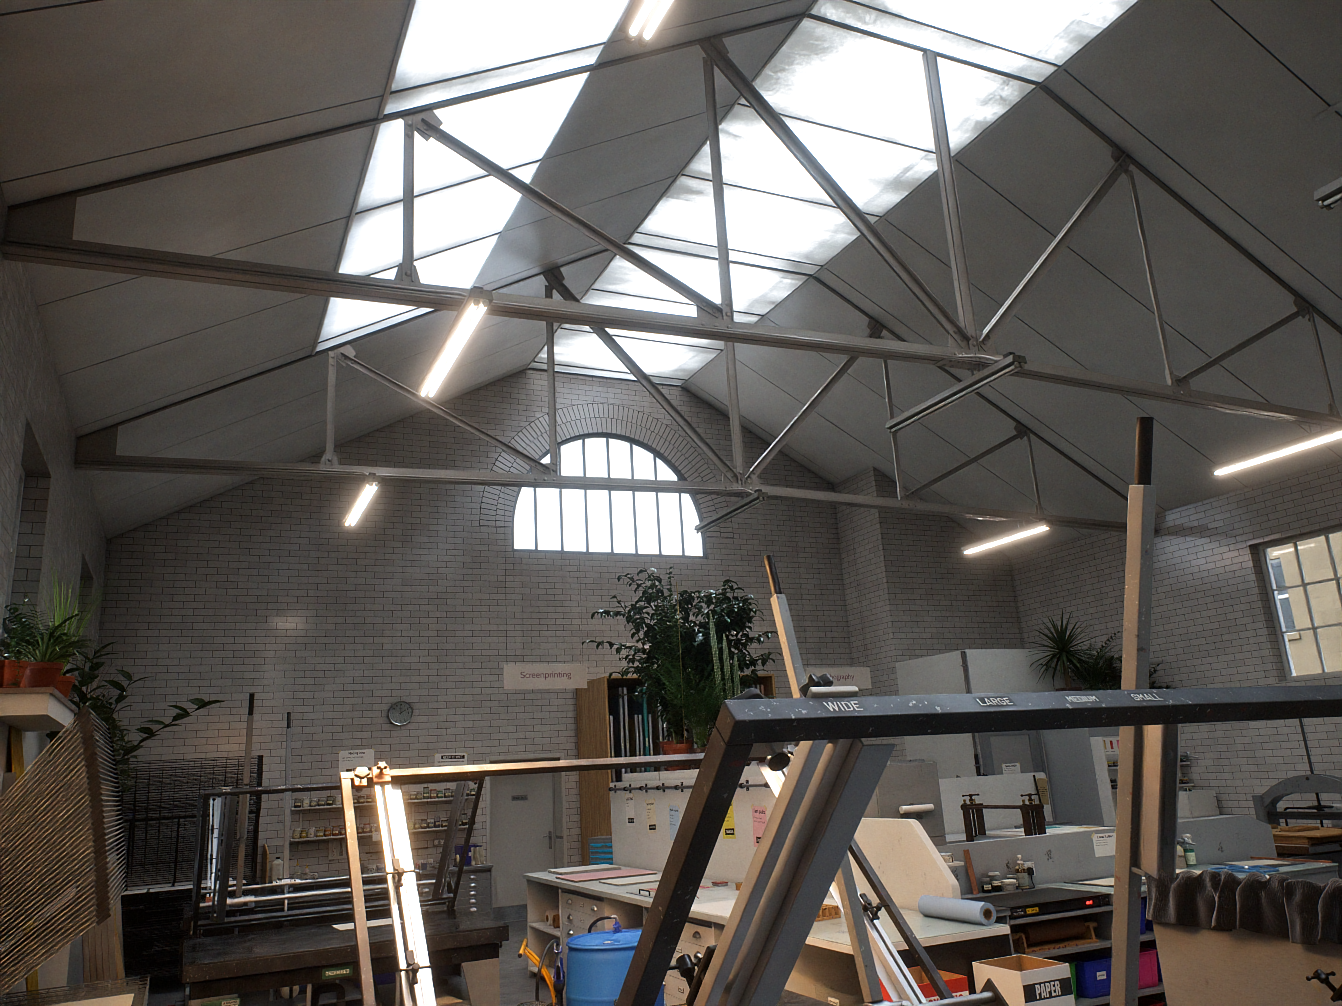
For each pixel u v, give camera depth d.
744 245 11.830
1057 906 5.935
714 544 15.493
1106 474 13.682
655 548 15.161
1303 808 11.274
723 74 7.707
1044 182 10.154
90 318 6.865
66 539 8.430
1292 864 6.997
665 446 15.579
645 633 9.770
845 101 9.367
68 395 7.813
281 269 5.840
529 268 10.668
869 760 1.012
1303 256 9.726
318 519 13.123
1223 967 3.779
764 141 9.890
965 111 9.621
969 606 15.844
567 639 14.105
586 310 6.620
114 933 7.403
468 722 13.239
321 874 12.057
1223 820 7.537
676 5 6.987
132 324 7.256
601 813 12.837
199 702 8.025
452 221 8.494
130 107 5.079
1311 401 11.205
